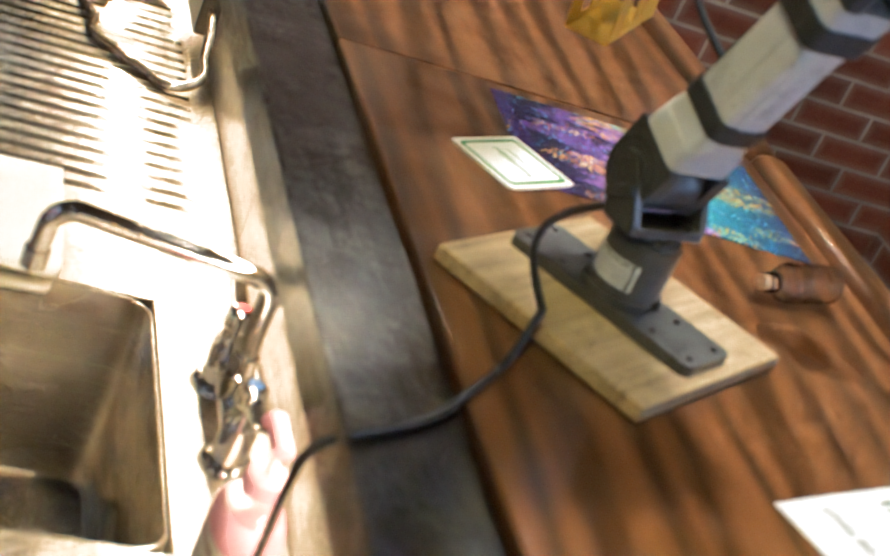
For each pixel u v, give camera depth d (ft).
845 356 4.499
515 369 3.653
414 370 3.544
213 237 5.483
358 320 3.643
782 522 3.523
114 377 5.071
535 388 3.612
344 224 4.052
